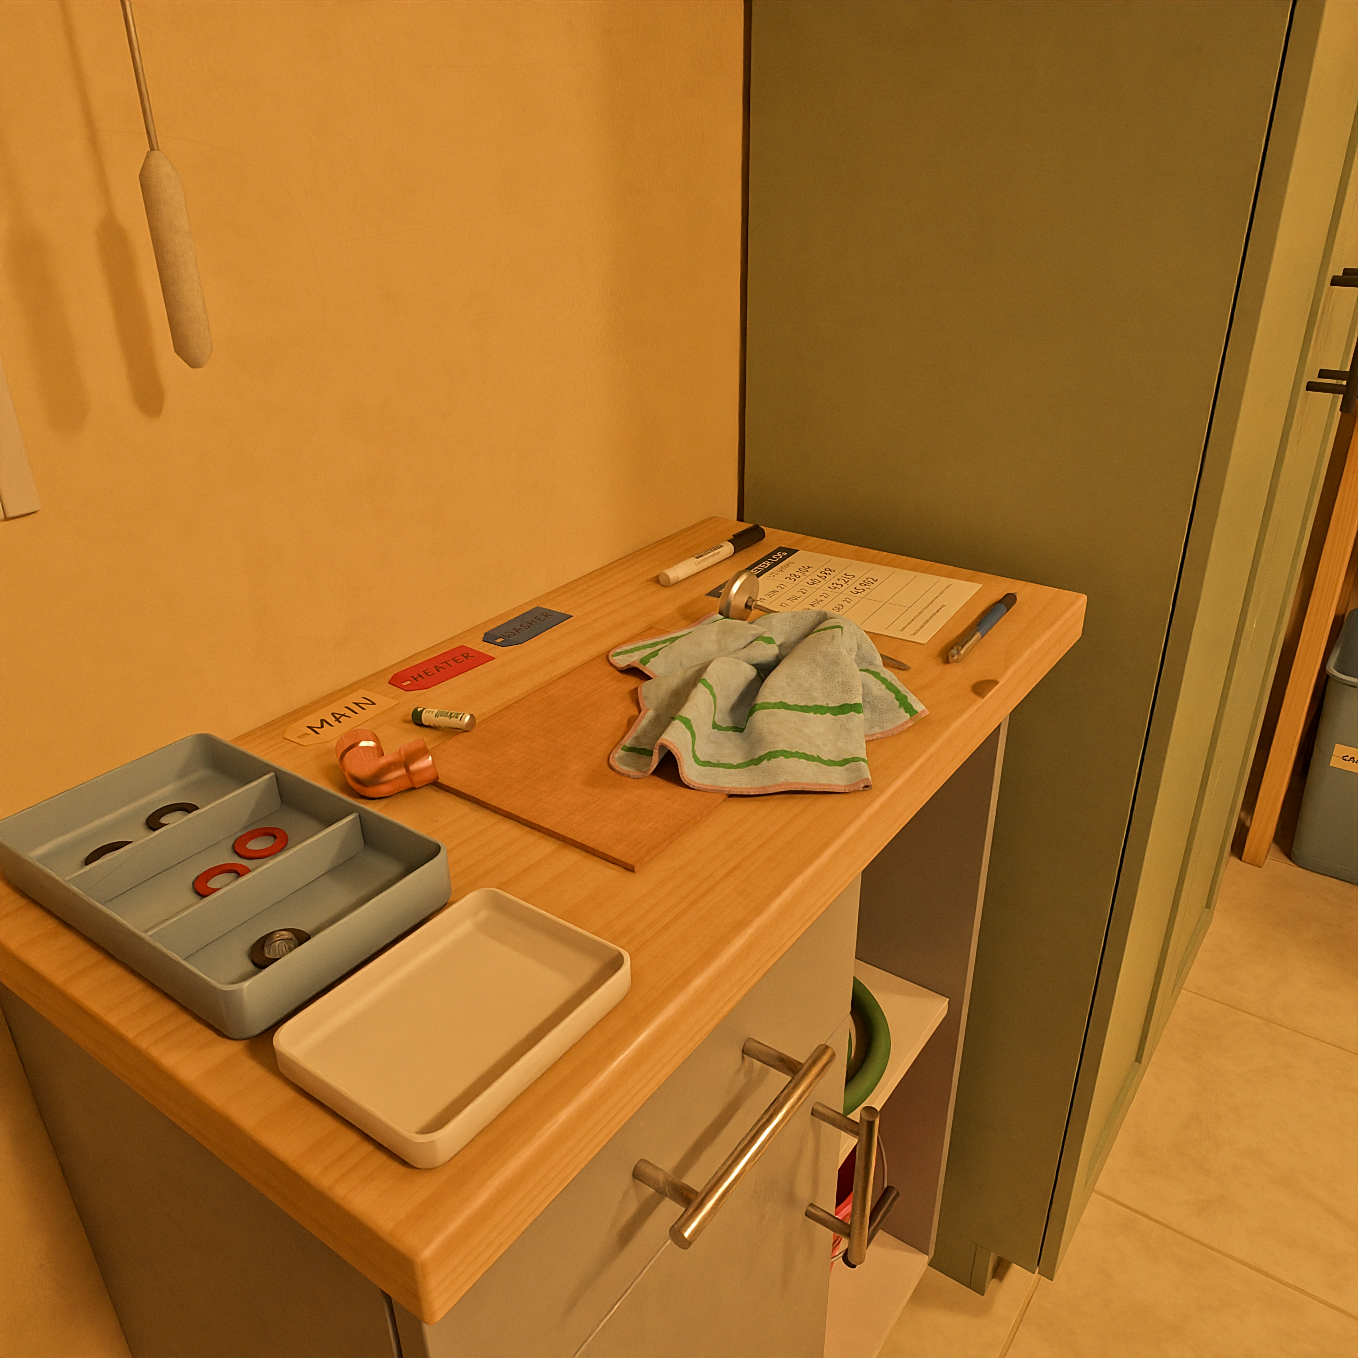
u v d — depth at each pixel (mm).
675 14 832
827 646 668
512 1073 406
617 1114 442
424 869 498
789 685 660
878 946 1085
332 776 627
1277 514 1122
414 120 667
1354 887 1977
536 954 484
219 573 637
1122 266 800
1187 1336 1246
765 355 999
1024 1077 1133
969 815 966
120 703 607
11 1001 574
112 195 536
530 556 854
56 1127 617
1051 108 789
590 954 477
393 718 688
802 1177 728
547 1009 453
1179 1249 1343
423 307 708
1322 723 1912
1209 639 1005
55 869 543
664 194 875
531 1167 399
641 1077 451
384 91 645
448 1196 378
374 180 655
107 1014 459
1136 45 745
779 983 611
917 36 824
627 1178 519
